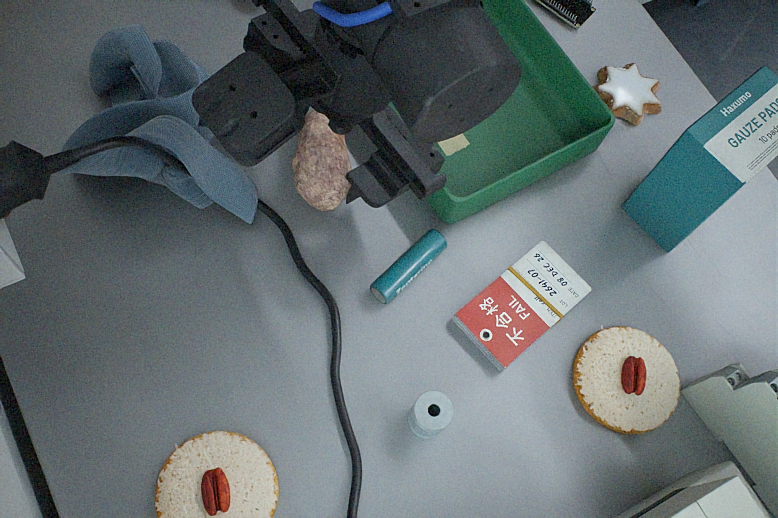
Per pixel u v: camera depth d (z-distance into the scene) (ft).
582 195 1.908
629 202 1.858
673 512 1.256
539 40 1.967
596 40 2.106
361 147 1.895
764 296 1.851
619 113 1.998
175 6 2.002
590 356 1.700
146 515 1.516
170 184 1.717
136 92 1.863
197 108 1.336
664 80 2.076
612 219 1.890
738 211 1.938
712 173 1.587
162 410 1.598
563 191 1.907
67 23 1.946
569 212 1.885
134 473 1.544
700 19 5.588
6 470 1.164
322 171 1.702
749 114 1.601
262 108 1.325
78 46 1.923
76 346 1.631
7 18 1.933
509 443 1.648
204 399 1.616
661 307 1.811
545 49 1.962
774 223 1.935
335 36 1.341
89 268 1.701
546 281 1.761
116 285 1.692
